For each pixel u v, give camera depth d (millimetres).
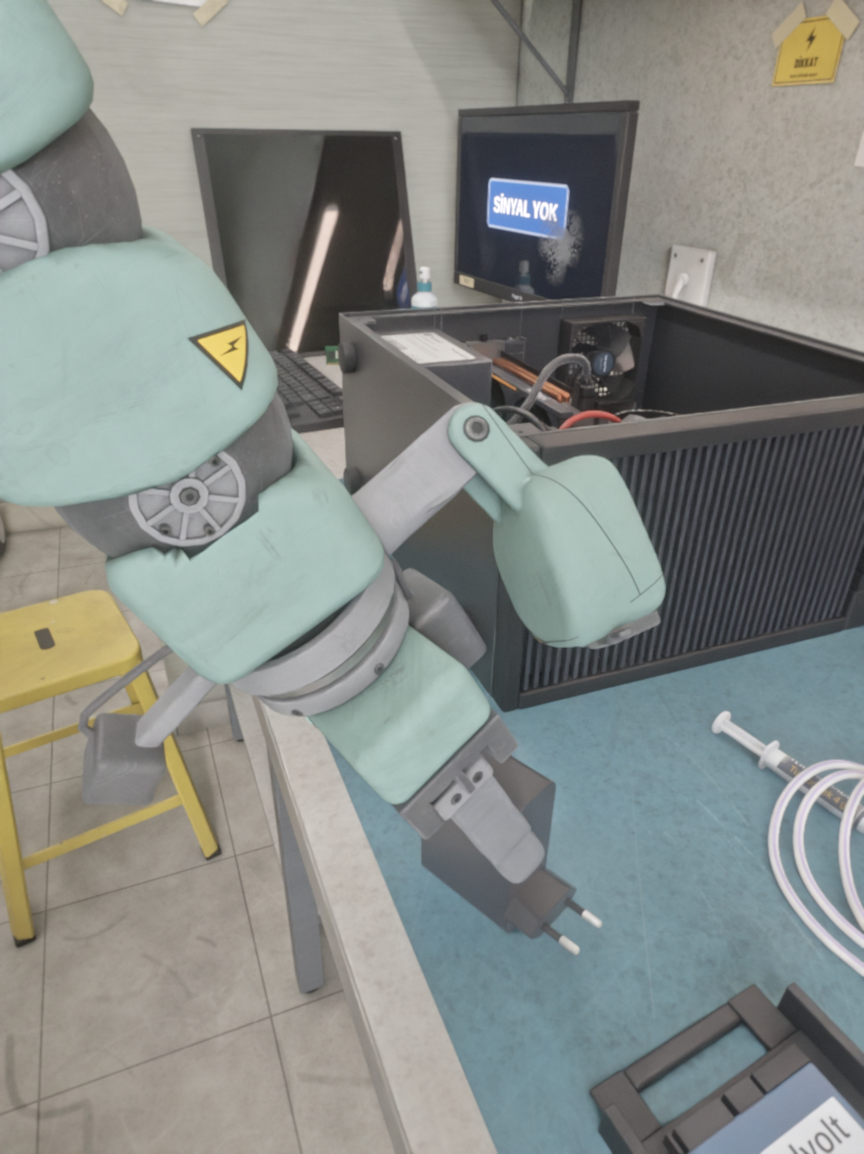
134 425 179
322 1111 1075
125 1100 1084
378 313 744
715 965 357
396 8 1246
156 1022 1180
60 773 1638
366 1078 1113
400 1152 304
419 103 1325
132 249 167
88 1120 1062
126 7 1121
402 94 1309
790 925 375
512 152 1156
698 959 359
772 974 353
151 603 206
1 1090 1094
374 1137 1048
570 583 249
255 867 1432
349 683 249
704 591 527
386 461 666
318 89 1259
